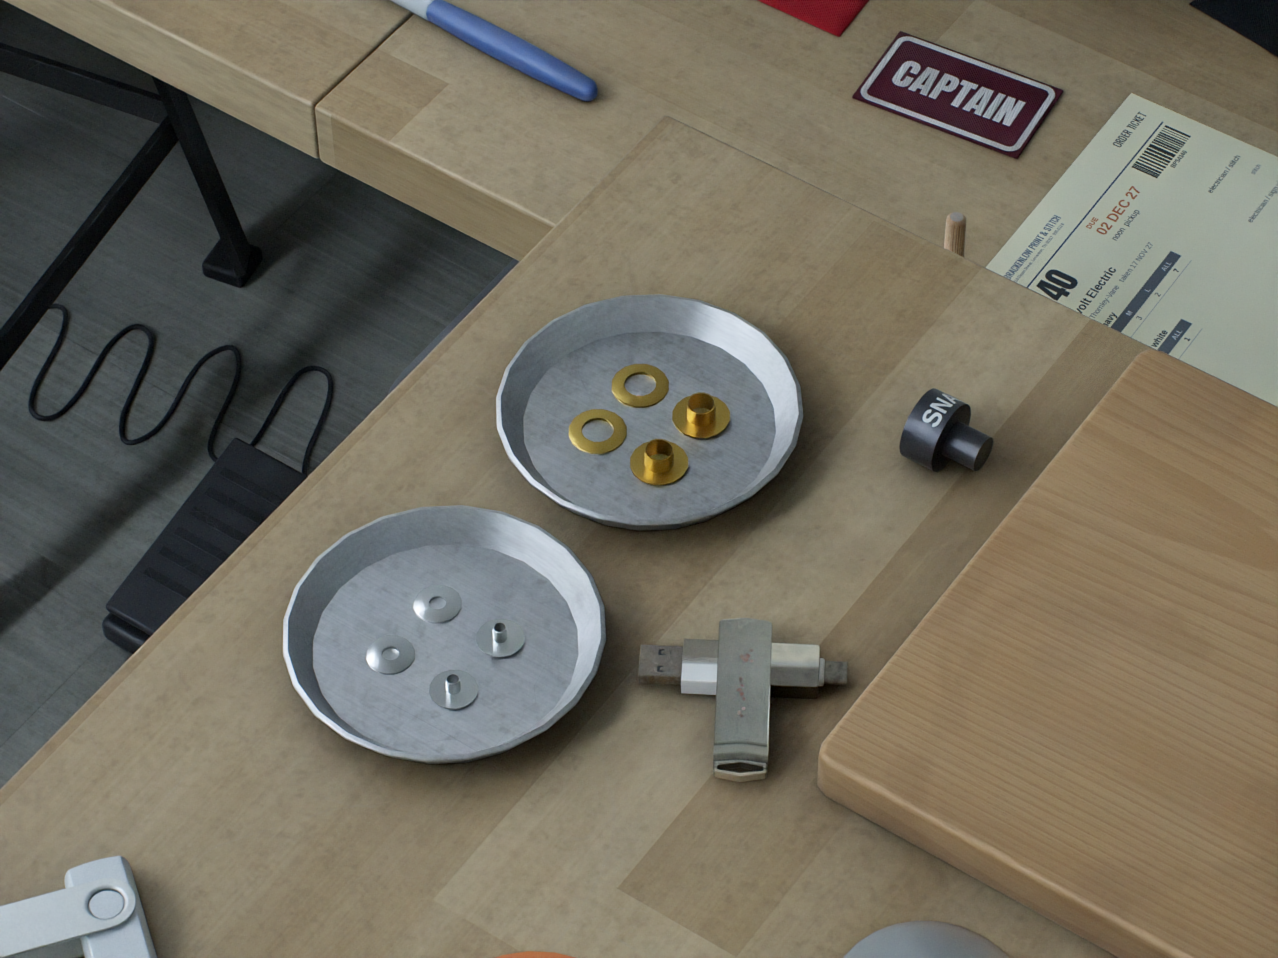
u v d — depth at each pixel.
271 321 2.433
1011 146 1.471
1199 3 1.528
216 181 2.388
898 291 1.215
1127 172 1.463
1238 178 1.461
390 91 1.493
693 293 1.214
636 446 1.166
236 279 2.444
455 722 1.095
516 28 1.518
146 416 2.378
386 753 1.076
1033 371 1.192
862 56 1.507
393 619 1.120
